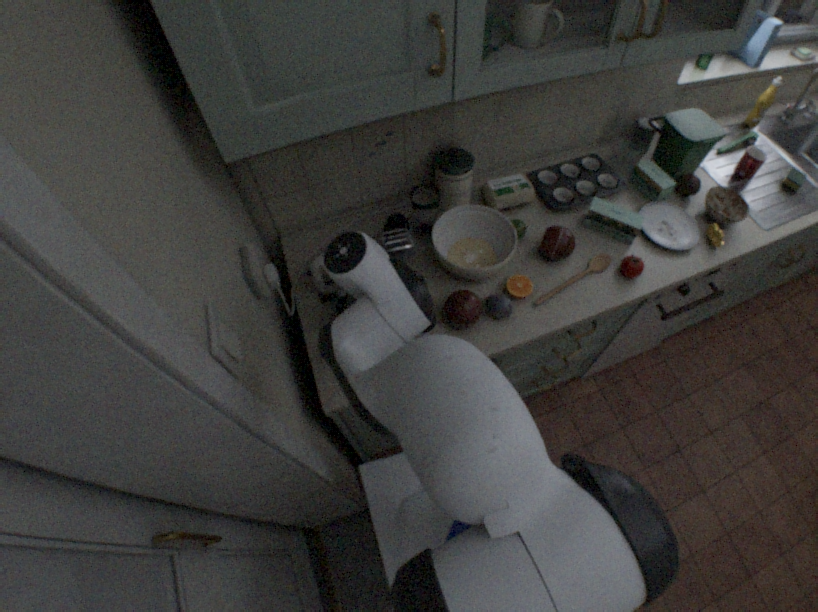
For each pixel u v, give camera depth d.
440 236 1.178
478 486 0.262
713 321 2.018
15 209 0.215
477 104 1.148
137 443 0.477
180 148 0.668
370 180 1.253
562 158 1.419
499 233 1.175
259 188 1.148
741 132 1.473
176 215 0.558
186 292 0.511
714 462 1.652
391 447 1.655
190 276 0.544
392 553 0.850
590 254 1.190
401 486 0.925
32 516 0.433
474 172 1.371
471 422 0.278
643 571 0.238
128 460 0.511
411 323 0.570
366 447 1.526
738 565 1.420
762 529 1.477
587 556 0.244
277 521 1.251
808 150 1.607
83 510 0.528
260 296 0.943
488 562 0.257
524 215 1.285
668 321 1.560
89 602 0.480
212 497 0.784
